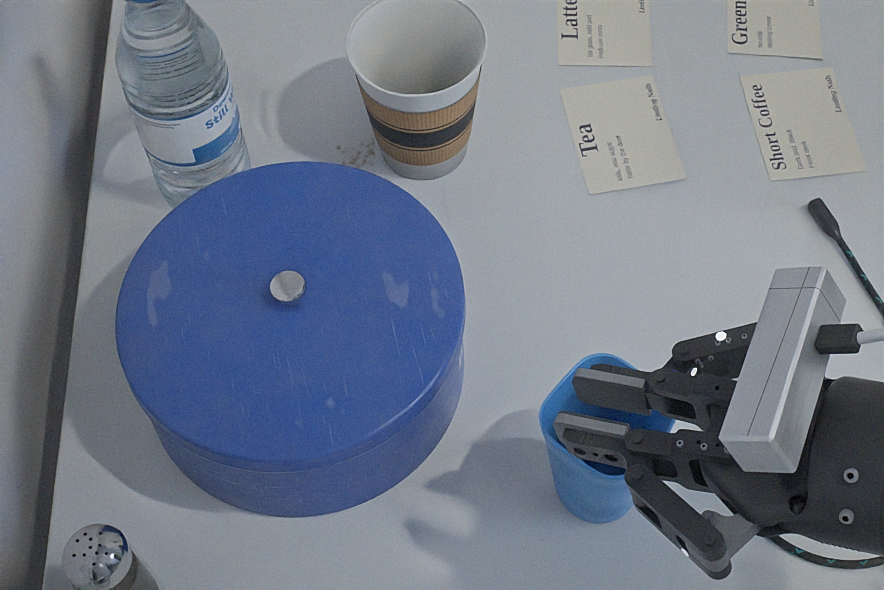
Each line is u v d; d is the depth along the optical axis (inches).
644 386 25.88
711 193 37.24
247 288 31.17
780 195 37.25
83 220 39.20
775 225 36.68
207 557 31.12
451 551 31.31
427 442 31.93
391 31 36.04
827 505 22.92
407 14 35.83
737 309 35.15
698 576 31.09
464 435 32.98
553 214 36.74
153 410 29.46
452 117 34.88
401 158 36.34
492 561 31.19
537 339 34.53
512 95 39.09
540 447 32.84
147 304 30.93
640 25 40.71
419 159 36.20
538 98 39.04
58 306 36.17
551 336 34.59
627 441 25.01
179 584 30.75
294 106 38.70
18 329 32.70
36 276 34.39
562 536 31.57
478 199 36.98
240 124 35.16
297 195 32.73
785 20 40.94
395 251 31.86
